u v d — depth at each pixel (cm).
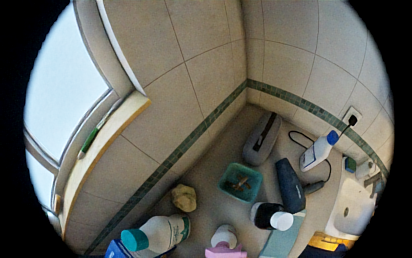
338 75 15.5
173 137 29.0
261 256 14.9
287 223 10.5
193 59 22.6
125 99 21.4
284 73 33.5
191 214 31.3
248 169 33.1
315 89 26.9
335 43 9.6
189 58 21.7
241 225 25.9
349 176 17.0
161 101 21.6
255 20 24.6
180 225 22.8
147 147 23.3
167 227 17.2
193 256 19.5
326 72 19.2
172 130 27.7
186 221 26.5
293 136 41.5
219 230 21.3
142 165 23.8
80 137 14.1
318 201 20.7
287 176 26.9
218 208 31.5
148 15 10.0
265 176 35.0
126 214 22.8
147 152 23.8
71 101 11.0
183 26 16.1
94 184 12.9
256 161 31.9
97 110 16.9
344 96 16.9
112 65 15.8
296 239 14.9
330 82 19.9
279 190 30.2
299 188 22.3
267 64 36.2
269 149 30.9
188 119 30.7
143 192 27.0
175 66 20.2
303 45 20.1
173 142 29.8
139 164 22.9
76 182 8.5
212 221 28.7
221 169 40.7
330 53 13.7
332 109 24.3
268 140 31.7
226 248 12.3
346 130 20.9
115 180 17.9
